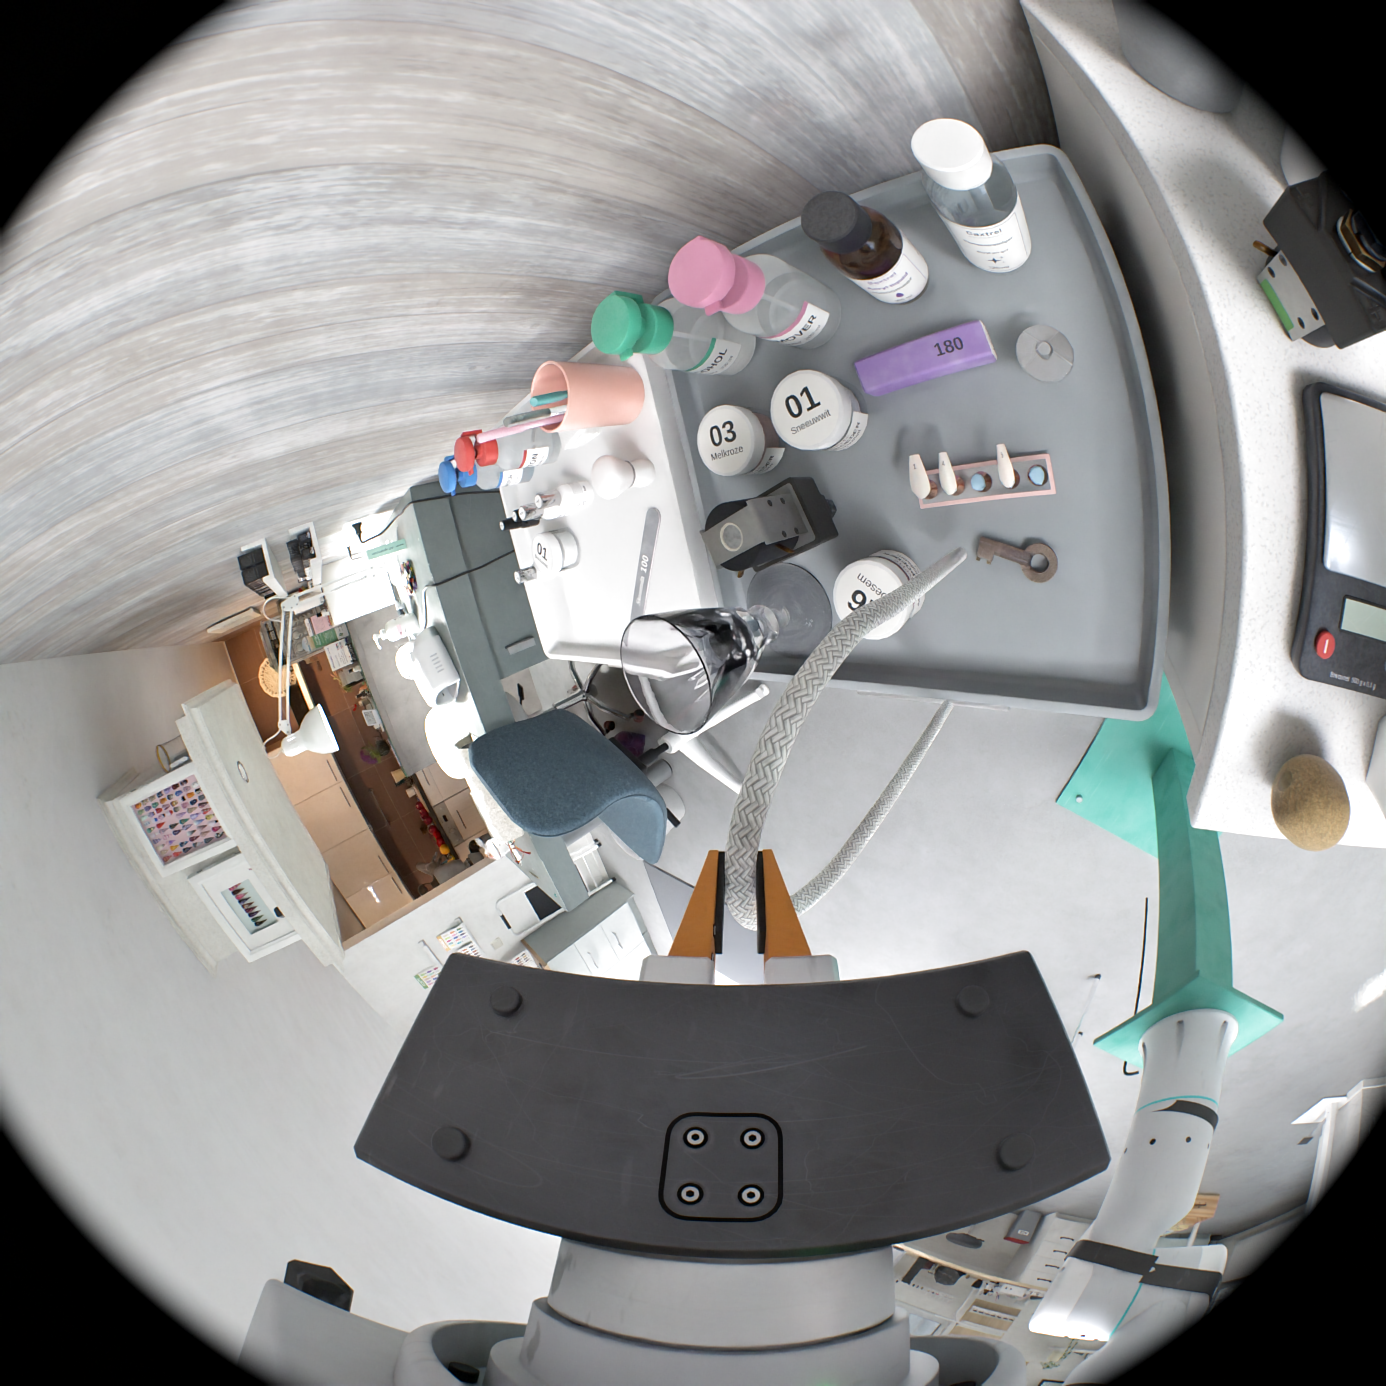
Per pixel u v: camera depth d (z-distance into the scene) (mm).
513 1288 566
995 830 1111
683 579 488
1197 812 135
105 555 334
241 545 774
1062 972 1029
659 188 238
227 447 360
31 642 282
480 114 113
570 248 305
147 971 440
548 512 549
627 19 62
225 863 820
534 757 1174
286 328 234
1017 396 211
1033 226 139
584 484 525
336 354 323
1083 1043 987
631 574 545
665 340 273
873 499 315
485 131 130
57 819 327
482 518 1217
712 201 266
